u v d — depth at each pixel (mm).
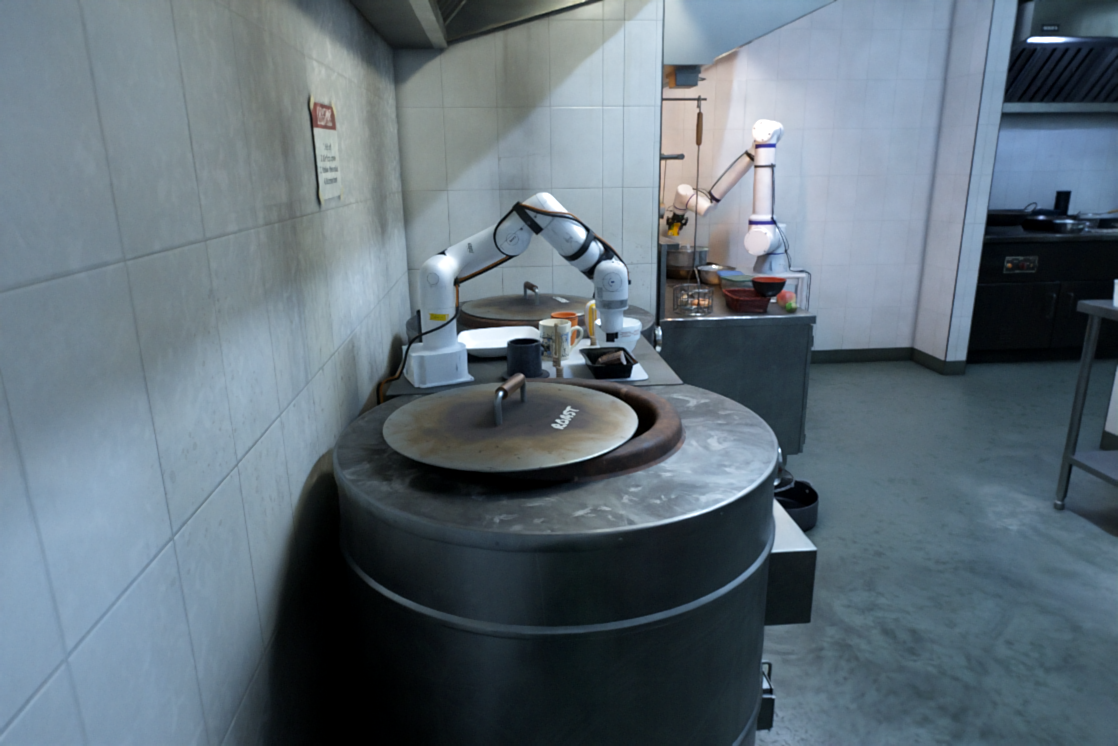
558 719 1070
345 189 1716
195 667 820
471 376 1699
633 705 1084
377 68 2250
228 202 969
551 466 1112
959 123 4546
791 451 3213
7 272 530
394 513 1058
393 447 1194
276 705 1094
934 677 1992
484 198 2766
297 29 1342
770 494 1217
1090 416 4000
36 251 564
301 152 1340
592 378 1684
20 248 545
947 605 2314
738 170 4277
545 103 2693
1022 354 5090
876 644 2131
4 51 535
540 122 2710
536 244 2830
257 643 1022
